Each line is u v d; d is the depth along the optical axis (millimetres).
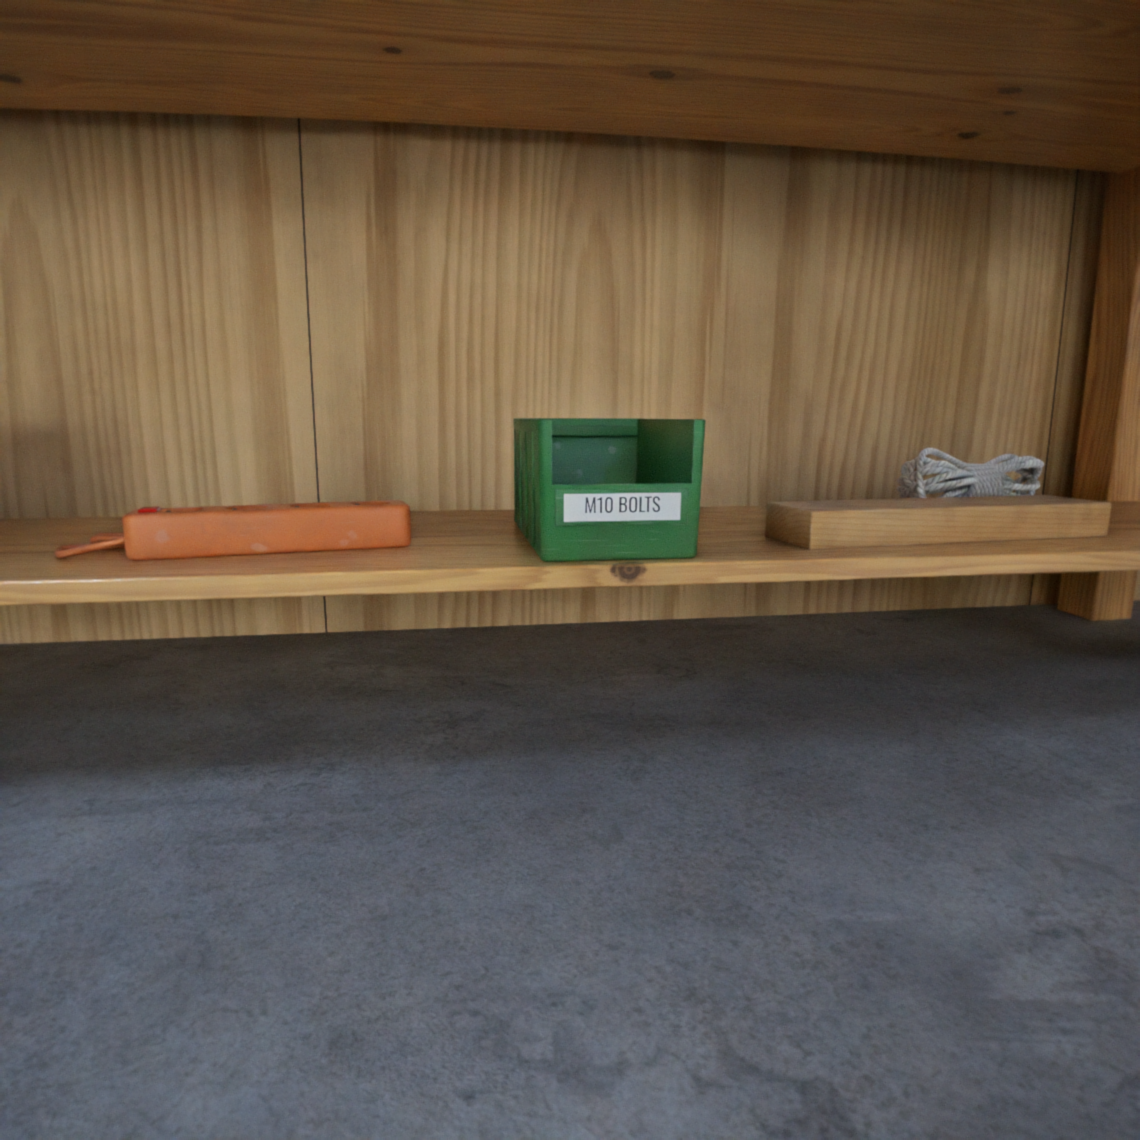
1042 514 823
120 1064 391
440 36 778
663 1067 394
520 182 1114
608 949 484
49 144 1012
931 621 1270
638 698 921
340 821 638
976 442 1305
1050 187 1237
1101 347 1233
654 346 1190
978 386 1286
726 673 1011
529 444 732
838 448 1269
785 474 1264
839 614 1315
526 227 1128
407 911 521
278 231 1078
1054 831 620
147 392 1092
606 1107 370
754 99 933
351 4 714
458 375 1154
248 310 1092
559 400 1184
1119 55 793
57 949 477
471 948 485
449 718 858
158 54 807
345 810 656
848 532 765
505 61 835
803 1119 363
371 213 1092
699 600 1284
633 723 846
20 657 1064
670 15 735
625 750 777
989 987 448
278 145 1056
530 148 1107
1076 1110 364
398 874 564
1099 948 480
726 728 832
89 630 1144
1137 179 1151
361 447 1153
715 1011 432
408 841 608
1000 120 983
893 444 1283
